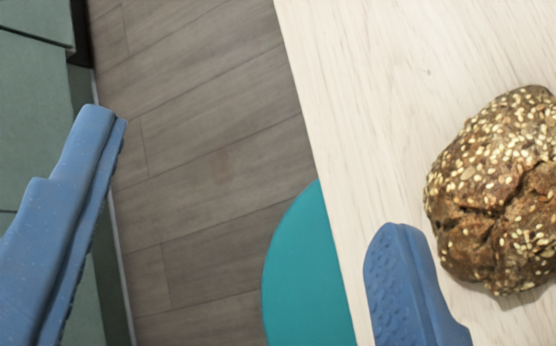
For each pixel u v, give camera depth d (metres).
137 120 1.599
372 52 0.442
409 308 0.130
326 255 0.729
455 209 0.346
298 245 0.756
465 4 0.405
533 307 0.329
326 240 0.734
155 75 1.593
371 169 0.423
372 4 0.450
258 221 1.315
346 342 0.683
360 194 0.423
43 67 1.517
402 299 0.135
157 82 1.584
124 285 1.499
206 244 1.384
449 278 0.369
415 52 0.421
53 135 1.452
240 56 1.442
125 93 1.646
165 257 1.447
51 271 0.101
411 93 0.417
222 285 1.332
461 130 0.370
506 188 0.322
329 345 0.696
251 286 1.287
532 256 0.317
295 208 0.772
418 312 0.127
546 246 0.311
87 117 0.147
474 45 0.395
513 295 0.339
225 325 1.302
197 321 1.350
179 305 1.390
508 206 0.322
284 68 1.361
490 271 0.338
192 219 1.424
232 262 1.331
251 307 1.274
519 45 0.375
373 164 0.422
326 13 0.473
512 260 0.322
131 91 1.634
